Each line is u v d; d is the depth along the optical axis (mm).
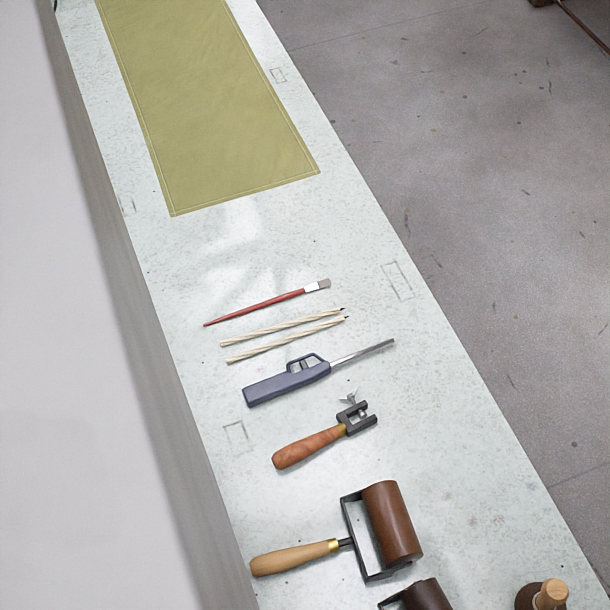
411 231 2452
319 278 1219
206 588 165
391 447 1046
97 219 225
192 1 1691
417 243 2422
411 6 3179
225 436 1066
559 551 951
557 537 962
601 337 2190
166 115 1464
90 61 1581
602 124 2712
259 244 1266
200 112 1465
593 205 2487
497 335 2210
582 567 938
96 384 168
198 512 247
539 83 2856
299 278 1221
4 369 171
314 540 975
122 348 174
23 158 212
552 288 2299
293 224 1288
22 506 152
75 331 177
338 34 3081
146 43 1606
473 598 923
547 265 2350
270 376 1119
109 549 146
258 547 972
